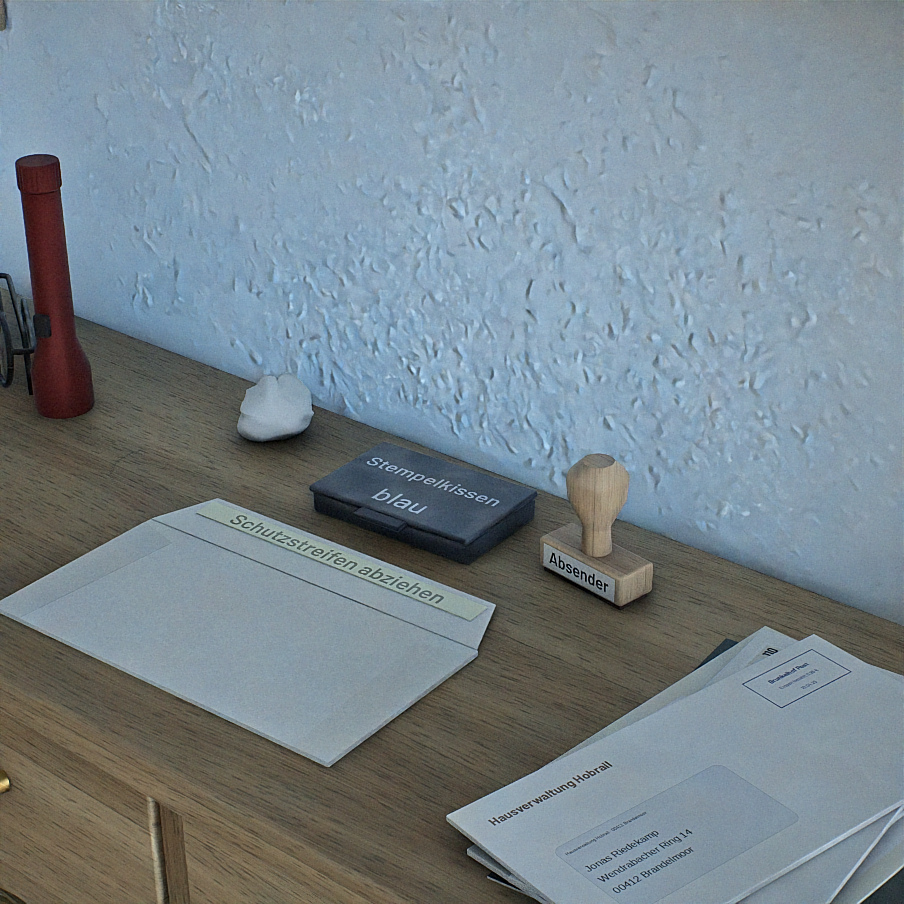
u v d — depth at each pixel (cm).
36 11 122.2
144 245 123.5
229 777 81.0
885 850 75.8
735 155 90.9
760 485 97.1
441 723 84.5
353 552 97.3
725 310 94.6
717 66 89.7
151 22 115.2
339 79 106.4
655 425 100.3
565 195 98.7
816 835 75.3
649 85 92.7
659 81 92.2
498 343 105.7
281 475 106.1
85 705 86.0
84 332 124.7
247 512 101.2
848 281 89.2
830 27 85.0
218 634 90.7
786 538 97.2
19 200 130.9
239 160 114.4
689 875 73.2
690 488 100.3
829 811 76.6
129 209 123.2
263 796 79.8
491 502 99.5
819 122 87.2
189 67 114.4
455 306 106.9
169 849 87.3
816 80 86.5
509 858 74.2
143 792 83.5
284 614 92.3
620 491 91.5
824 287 90.2
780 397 94.3
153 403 114.8
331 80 106.9
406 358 111.1
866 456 92.1
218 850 83.8
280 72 109.4
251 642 90.1
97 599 93.7
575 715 84.9
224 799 79.7
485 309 105.4
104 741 84.1
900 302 87.8
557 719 84.7
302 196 111.9
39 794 92.9
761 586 94.8
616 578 92.0
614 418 102.0
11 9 123.8
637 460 102.0
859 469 92.7
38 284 109.8
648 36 91.7
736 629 91.2
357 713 84.7
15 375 118.7
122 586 94.8
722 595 94.1
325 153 109.3
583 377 102.4
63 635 90.8
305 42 107.2
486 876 75.0
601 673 87.9
